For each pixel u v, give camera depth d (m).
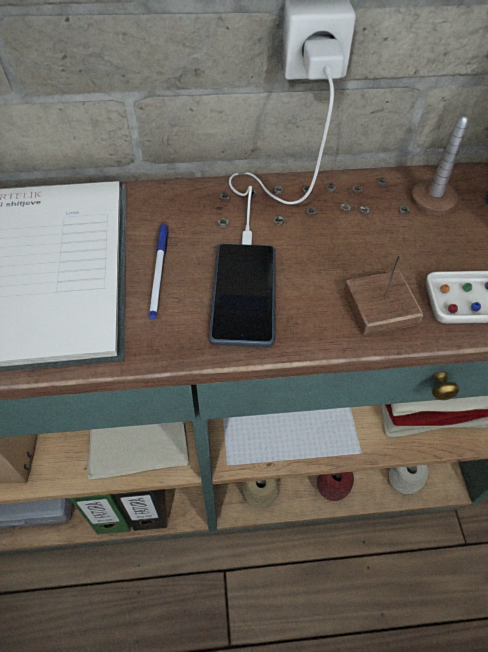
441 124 0.752
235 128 0.723
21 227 0.702
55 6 0.582
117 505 1.137
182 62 0.643
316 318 0.642
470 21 0.639
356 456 1.049
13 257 0.672
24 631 1.240
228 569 1.332
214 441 1.063
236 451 1.048
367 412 1.103
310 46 0.586
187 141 0.732
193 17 0.603
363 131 0.747
